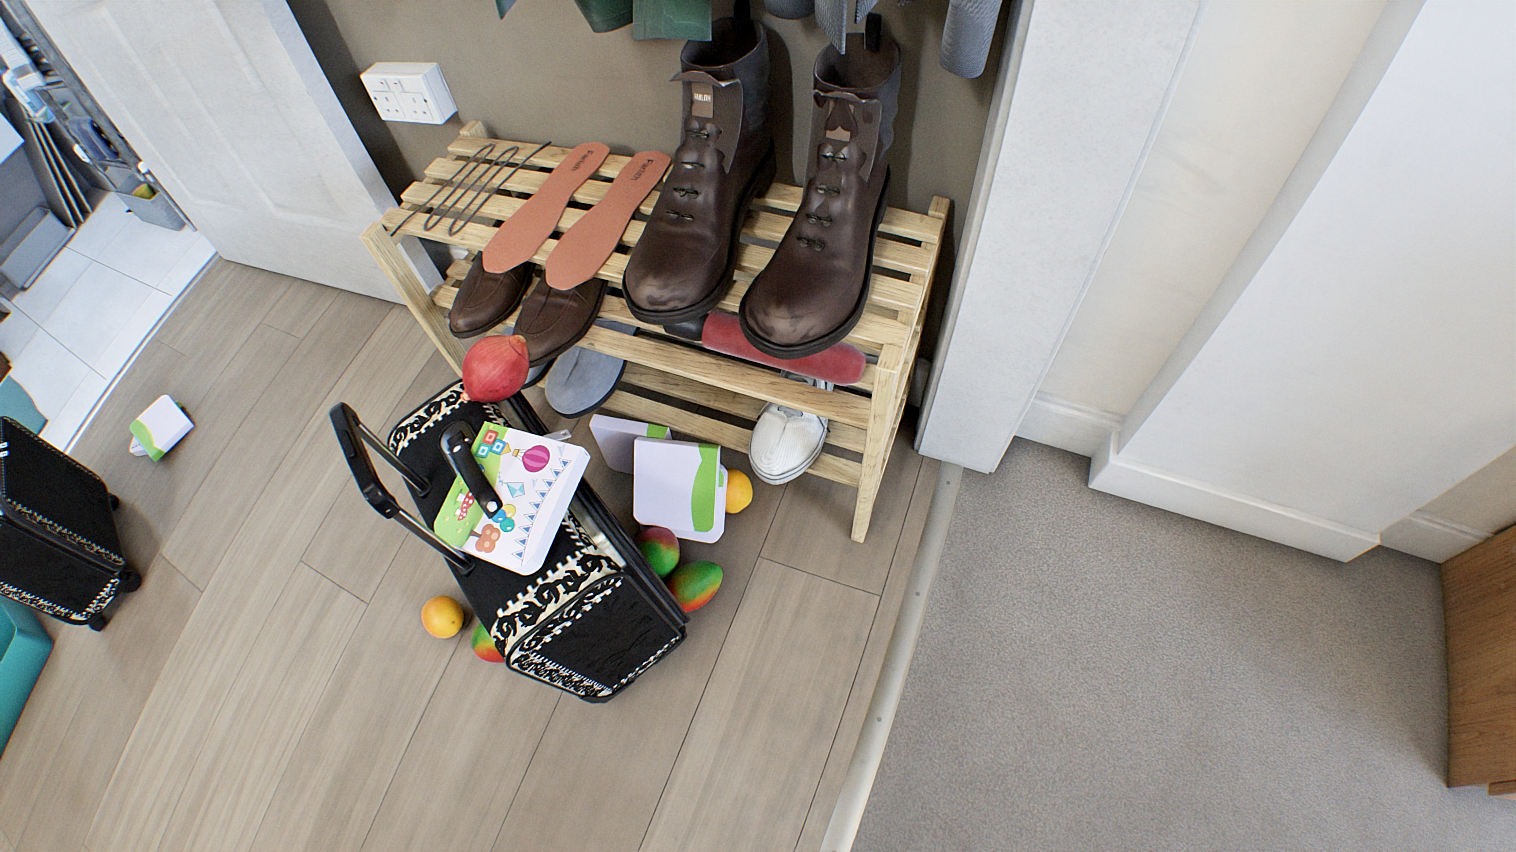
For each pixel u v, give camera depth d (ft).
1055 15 1.366
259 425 3.628
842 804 2.485
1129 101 1.472
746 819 2.471
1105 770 2.489
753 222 2.268
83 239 5.190
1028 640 2.840
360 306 4.149
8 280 5.011
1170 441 2.746
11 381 4.009
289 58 2.314
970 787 2.503
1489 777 1.913
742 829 2.448
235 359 3.958
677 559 2.922
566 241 2.243
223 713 2.622
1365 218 1.510
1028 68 1.515
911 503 3.242
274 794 2.425
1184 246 2.112
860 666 2.820
